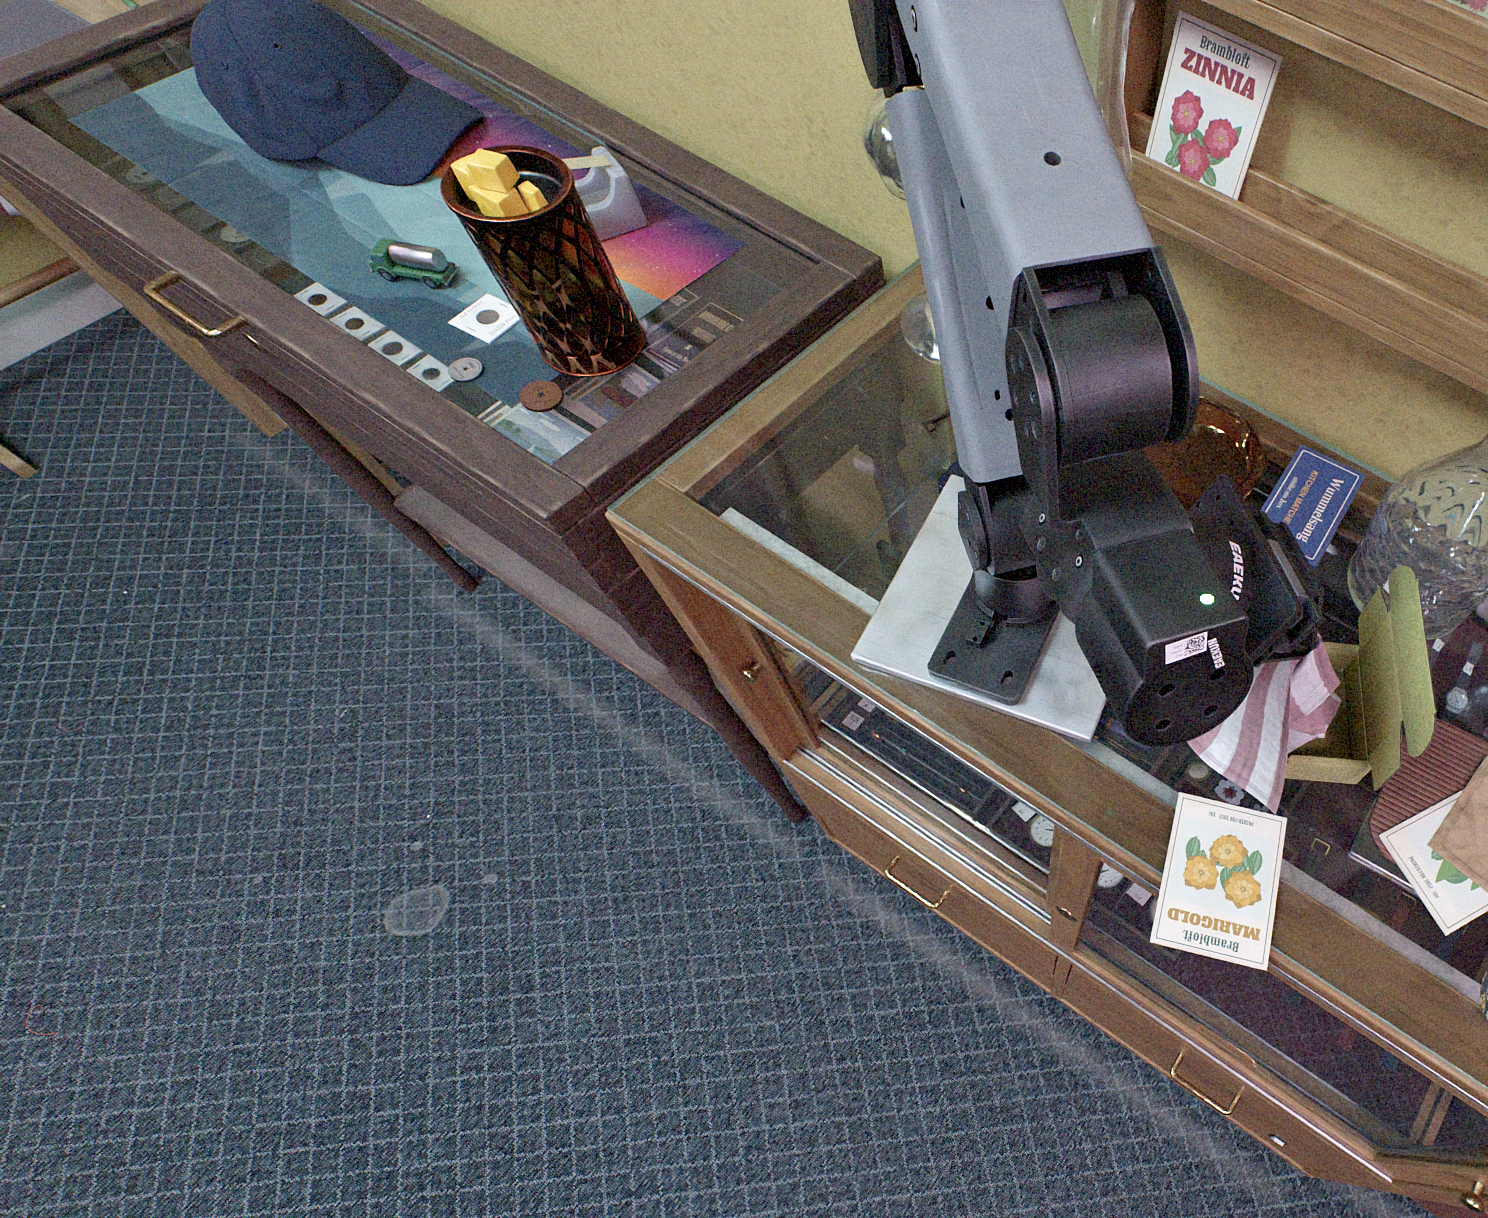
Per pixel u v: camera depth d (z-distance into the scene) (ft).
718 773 5.166
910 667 2.060
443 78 3.201
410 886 4.715
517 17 3.248
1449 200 1.912
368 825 4.838
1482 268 1.982
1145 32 1.915
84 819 4.708
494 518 2.786
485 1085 4.329
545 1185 4.166
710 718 3.733
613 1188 4.187
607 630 4.578
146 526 5.532
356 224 2.826
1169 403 1.023
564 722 5.216
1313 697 1.870
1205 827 1.973
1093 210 1.016
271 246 2.748
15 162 2.781
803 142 2.900
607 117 3.155
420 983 4.507
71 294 6.041
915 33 1.103
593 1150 4.249
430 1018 4.439
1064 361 0.961
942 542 2.230
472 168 2.134
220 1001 4.382
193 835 4.725
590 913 4.742
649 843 4.942
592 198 2.881
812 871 4.960
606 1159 4.237
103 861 4.623
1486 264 1.970
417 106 2.943
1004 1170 4.380
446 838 4.847
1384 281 1.932
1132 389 0.995
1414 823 2.011
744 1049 4.514
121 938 4.467
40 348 6.053
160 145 2.902
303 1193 4.061
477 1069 4.357
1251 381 2.602
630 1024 4.515
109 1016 4.306
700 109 3.063
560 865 4.841
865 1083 4.497
